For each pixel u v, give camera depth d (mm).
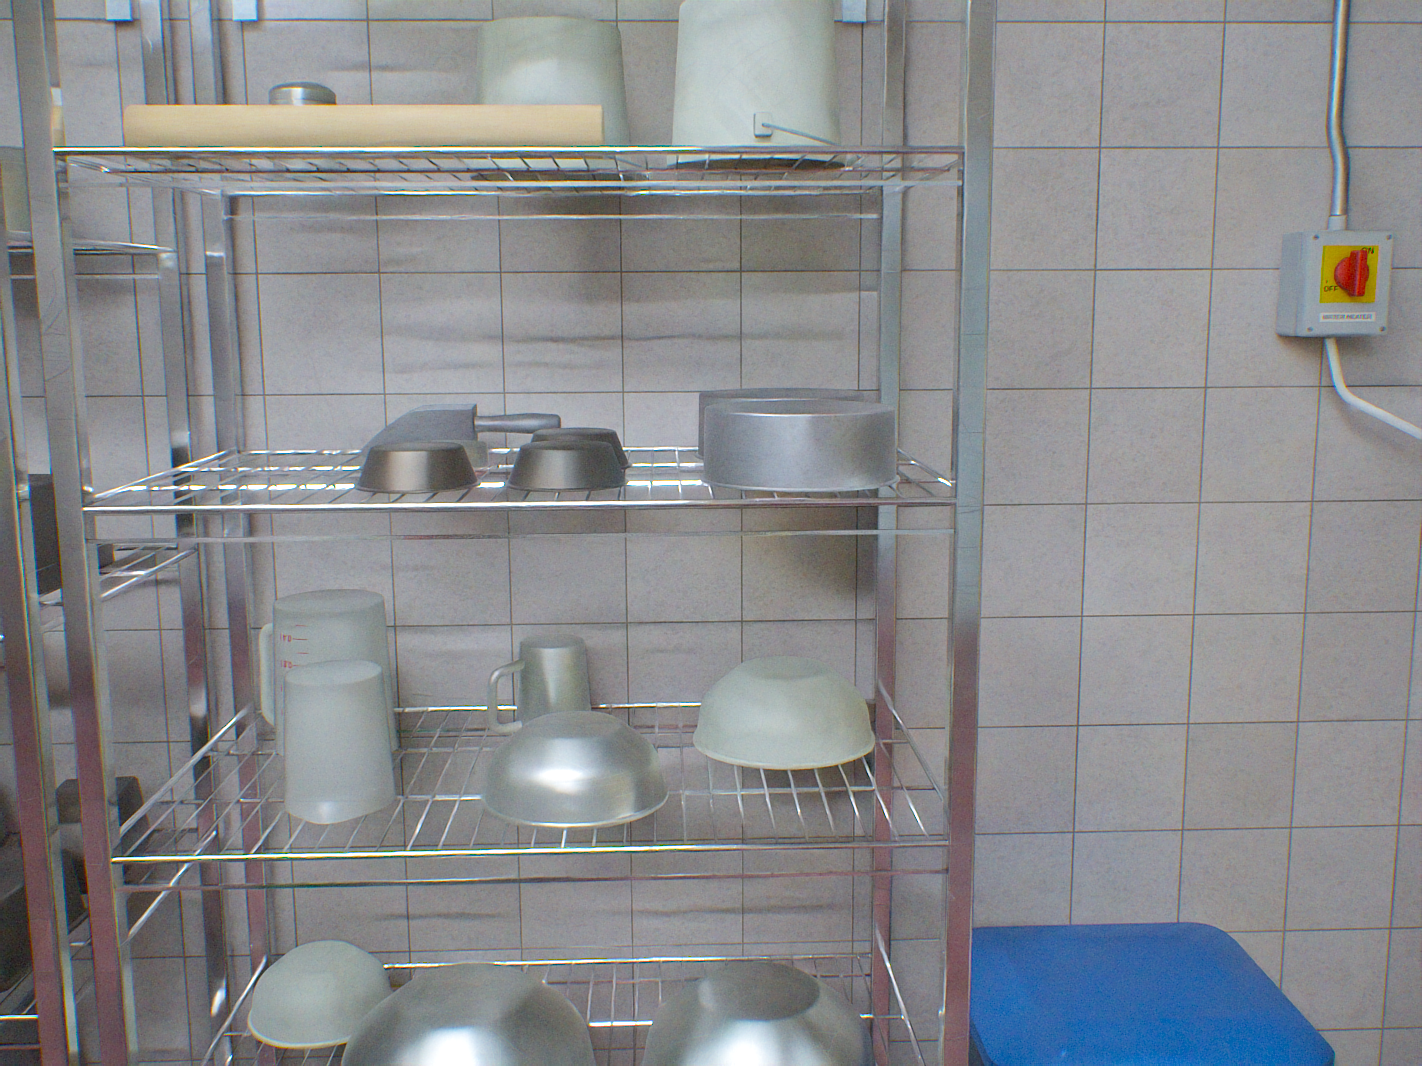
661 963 1907
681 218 1728
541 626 1822
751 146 1240
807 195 1727
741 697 1602
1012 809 1891
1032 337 1786
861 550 1823
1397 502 1842
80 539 1269
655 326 1764
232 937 1875
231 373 1714
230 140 1304
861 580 1830
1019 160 1749
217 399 1718
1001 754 1877
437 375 1763
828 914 1905
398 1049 1471
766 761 1569
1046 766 1883
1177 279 1782
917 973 1925
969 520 1300
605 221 1740
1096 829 1900
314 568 1797
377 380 1761
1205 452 1820
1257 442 1821
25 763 1301
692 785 1866
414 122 1307
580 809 1390
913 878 1901
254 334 1746
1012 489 1818
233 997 1865
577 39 1461
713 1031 1508
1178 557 1842
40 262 1227
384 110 1310
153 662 1809
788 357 1778
